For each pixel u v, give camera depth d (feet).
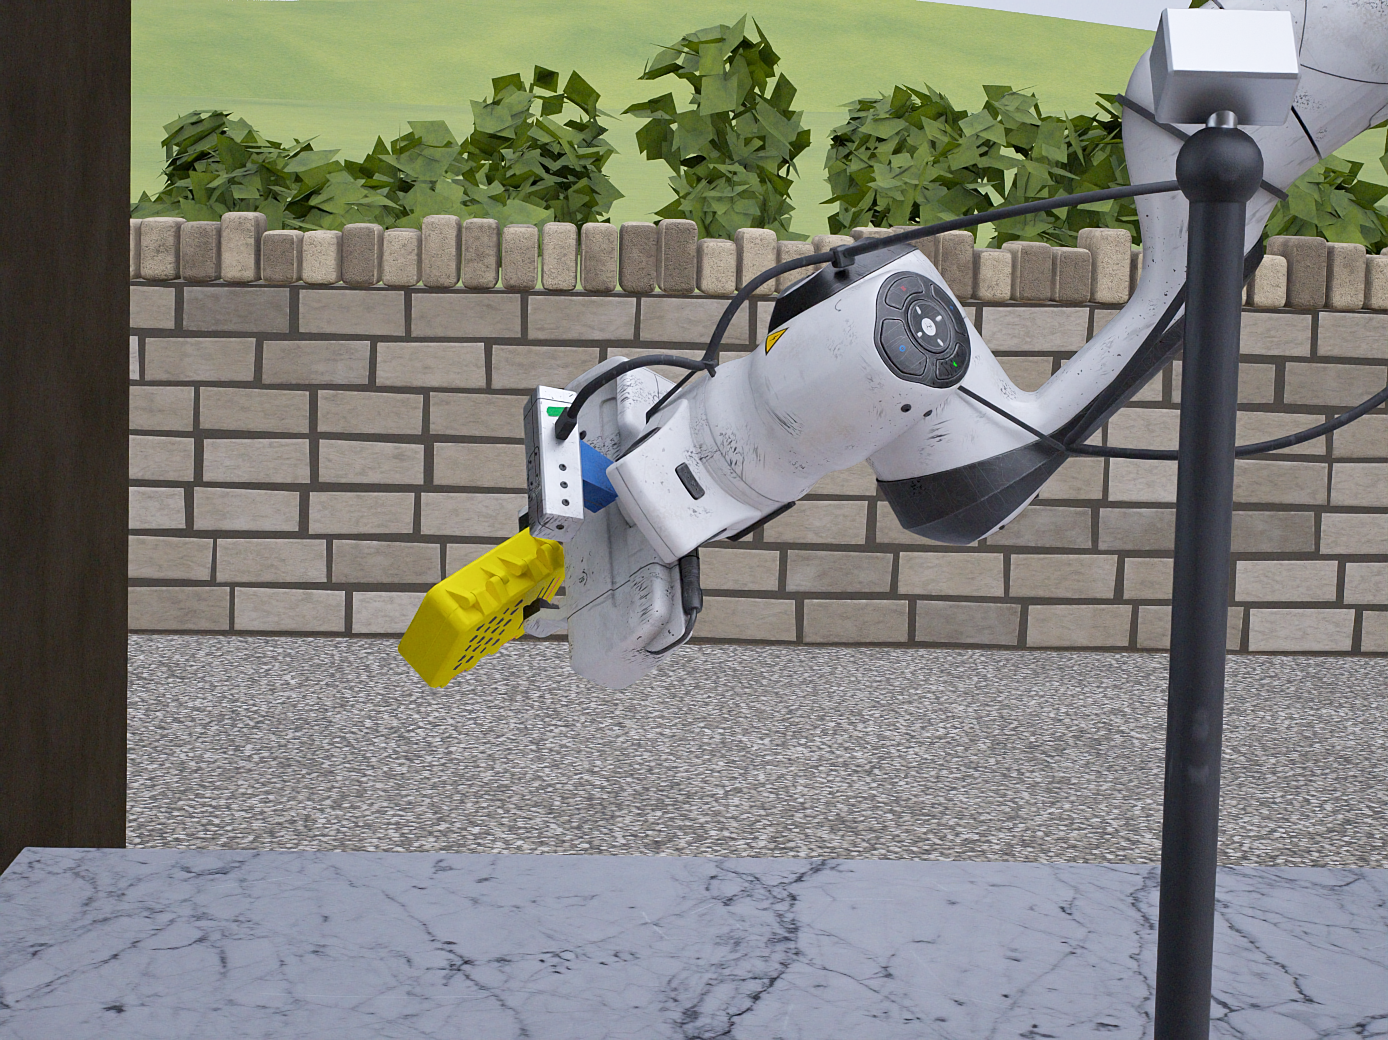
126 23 12.278
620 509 5.520
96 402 11.659
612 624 5.460
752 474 5.324
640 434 5.421
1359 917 7.542
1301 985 6.854
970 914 7.456
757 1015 6.470
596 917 7.321
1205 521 3.088
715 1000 6.583
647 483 5.267
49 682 10.687
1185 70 3.010
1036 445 5.474
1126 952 7.114
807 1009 6.529
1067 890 7.751
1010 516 5.530
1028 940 7.205
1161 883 3.153
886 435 5.242
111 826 12.322
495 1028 6.315
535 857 7.975
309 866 7.800
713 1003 6.558
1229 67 3.014
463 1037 6.242
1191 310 3.080
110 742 12.238
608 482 5.512
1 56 9.516
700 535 5.297
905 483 5.504
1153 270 5.425
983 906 7.546
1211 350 3.070
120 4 12.098
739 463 5.317
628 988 6.665
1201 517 3.089
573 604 5.564
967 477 5.451
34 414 10.254
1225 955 7.113
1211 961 3.153
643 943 7.075
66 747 11.103
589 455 5.499
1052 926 7.354
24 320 10.022
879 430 5.218
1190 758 3.115
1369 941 7.293
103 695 12.013
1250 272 5.427
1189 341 3.084
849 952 7.041
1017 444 5.471
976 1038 6.336
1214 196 3.050
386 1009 6.442
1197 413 3.081
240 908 7.322
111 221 11.962
